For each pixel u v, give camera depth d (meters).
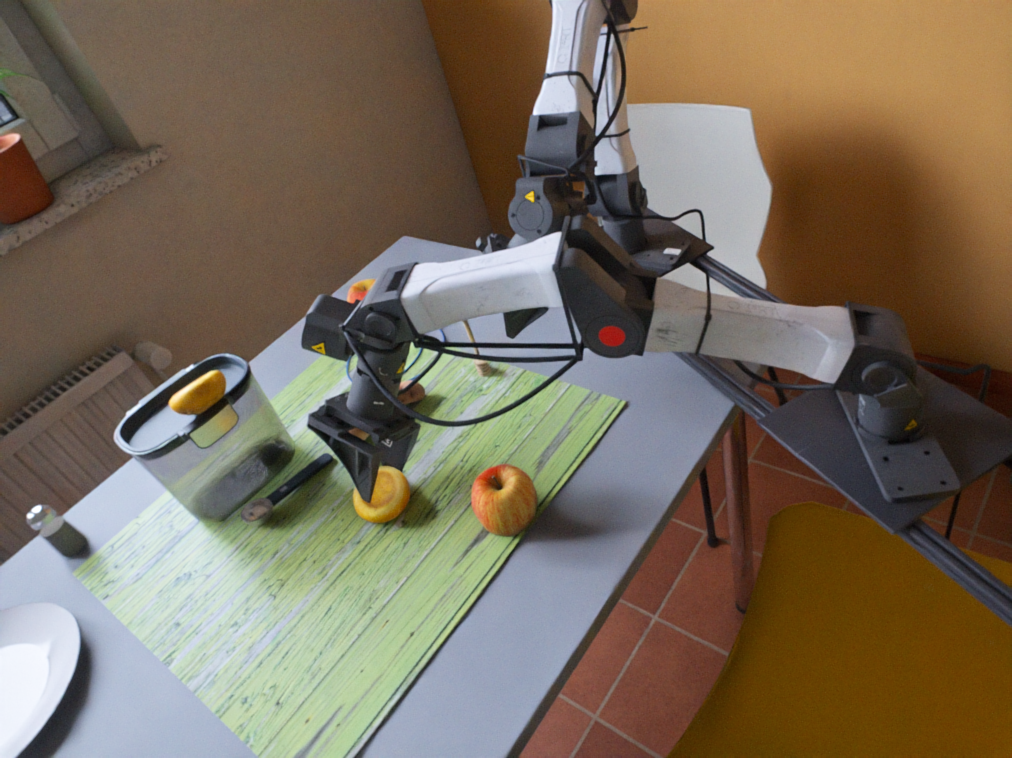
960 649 0.899
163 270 1.615
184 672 0.808
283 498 0.959
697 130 1.456
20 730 0.801
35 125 1.449
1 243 1.329
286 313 1.898
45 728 0.803
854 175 1.576
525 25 1.829
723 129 1.416
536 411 0.978
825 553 1.021
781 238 1.794
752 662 0.950
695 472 0.852
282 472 1.015
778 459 1.731
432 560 0.837
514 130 2.092
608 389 0.979
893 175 1.525
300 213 1.854
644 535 0.794
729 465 1.167
